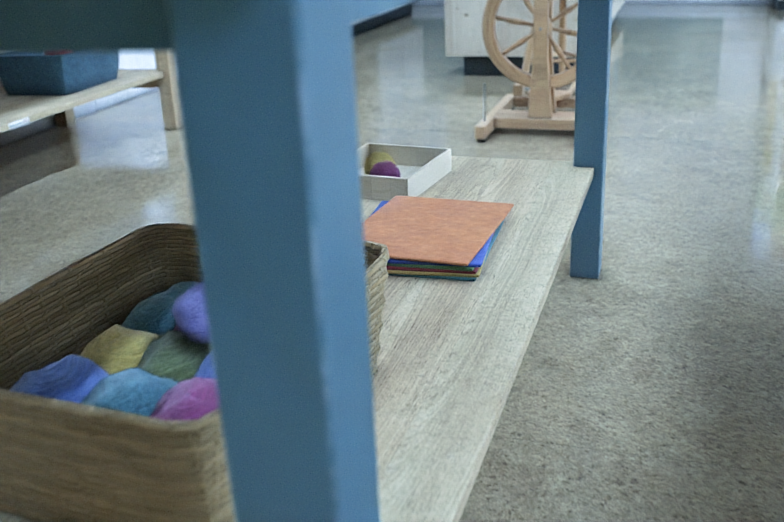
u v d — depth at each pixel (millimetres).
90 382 906
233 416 462
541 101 3225
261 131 395
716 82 4084
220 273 431
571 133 3273
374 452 515
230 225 419
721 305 1838
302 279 417
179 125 3641
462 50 4439
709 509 1223
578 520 1216
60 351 1025
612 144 3101
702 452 1351
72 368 911
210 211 419
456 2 4360
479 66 4472
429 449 937
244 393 454
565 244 1509
